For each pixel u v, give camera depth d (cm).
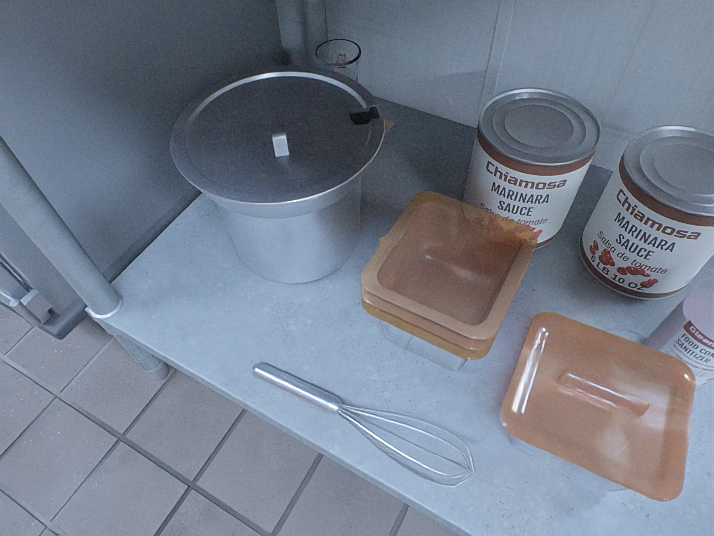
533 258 76.9
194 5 80.8
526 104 70.9
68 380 94.0
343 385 66.0
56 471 84.4
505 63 87.8
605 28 75.9
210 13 84.4
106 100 73.5
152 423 88.6
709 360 57.6
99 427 88.6
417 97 102.3
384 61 100.1
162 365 89.7
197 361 68.8
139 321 72.8
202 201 86.3
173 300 74.7
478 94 94.8
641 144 65.4
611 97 82.8
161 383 93.0
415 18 90.2
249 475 83.0
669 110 79.8
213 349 69.7
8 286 71.5
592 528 55.3
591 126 67.8
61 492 82.4
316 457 84.4
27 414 90.4
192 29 82.4
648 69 77.0
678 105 78.5
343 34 100.3
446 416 63.1
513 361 67.1
